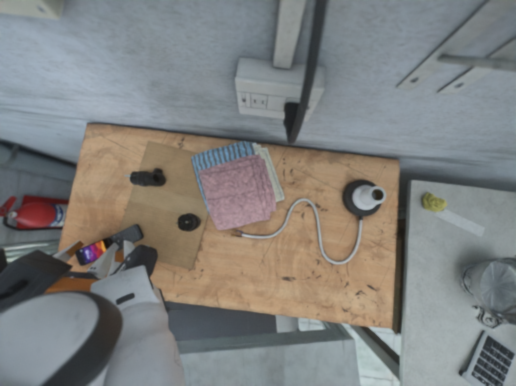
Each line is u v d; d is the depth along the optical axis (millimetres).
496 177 514
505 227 465
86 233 440
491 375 416
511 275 421
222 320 960
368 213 431
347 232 443
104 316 156
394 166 459
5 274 197
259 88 236
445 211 468
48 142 714
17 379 107
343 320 423
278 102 258
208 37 211
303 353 425
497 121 290
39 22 219
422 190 474
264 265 434
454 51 190
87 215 444
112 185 452
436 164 477
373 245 440
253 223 444
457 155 416
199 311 964
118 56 255
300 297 427
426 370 431
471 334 440
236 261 435
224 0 173
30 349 117
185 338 951
